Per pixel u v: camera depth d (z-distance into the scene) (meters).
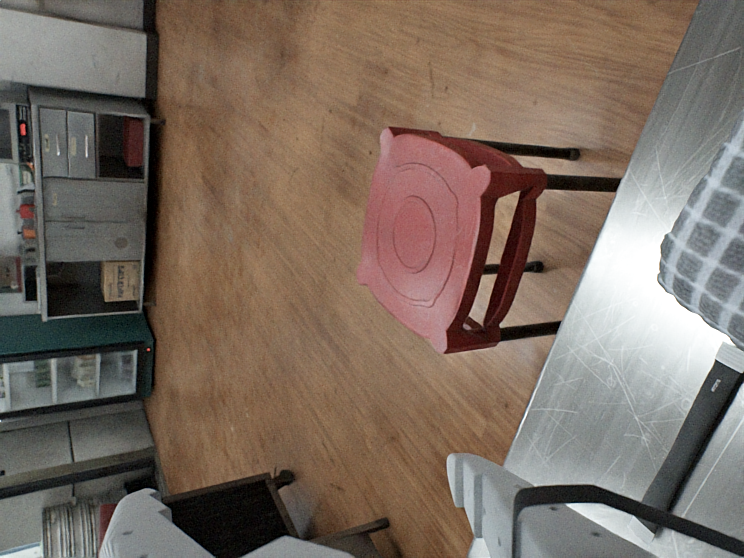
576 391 0.327
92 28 4.160
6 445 5.071
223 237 3.312
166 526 0.105
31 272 4.883
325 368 2.274
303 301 2.419
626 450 0.303
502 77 1.382
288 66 2.421
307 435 2.454
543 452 0.351
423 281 0.908
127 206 4.465
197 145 3.663
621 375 0.303
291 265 2.507
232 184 3.124
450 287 0.852
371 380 1.975
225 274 3.317
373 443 1.986
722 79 0.255
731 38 0.251
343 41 2.019
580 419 0.326
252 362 3.002
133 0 4.325
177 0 3.855
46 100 4.007
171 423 4.752
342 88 2.042
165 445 4.997
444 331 0.866
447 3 1.540
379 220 1.009
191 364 4.097
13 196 4.568
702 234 0.191
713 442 0.266
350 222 2.043
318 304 2.298
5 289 4.544
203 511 2.296
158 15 4.336
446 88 1.559
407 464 1.814
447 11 1.541
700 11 0.262
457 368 1.579
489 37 1.413
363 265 1.062
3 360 4.484
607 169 1.153
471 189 0.802
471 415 1.540
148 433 5.511
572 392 0.330
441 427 1.654
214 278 3.508
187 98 3.798
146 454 5.379
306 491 2.492
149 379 5.224
